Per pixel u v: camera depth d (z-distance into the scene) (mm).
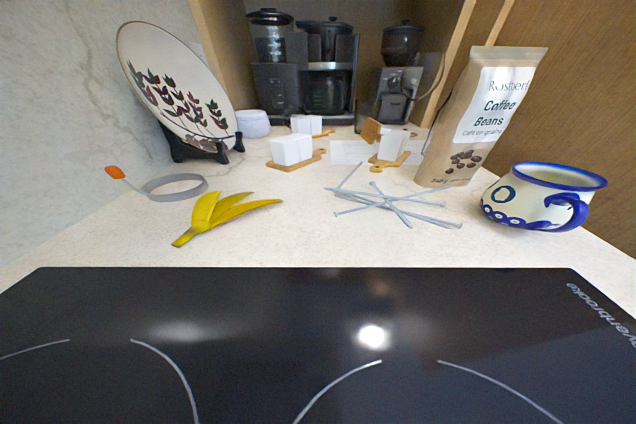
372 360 143
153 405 123
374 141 557
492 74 236
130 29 297
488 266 216
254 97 906
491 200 256
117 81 333
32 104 236
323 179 389
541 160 412
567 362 142
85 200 289
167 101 366
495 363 141
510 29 441
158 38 344
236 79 720
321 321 165
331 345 150
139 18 373
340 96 667
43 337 155
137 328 160
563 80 366
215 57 585
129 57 301
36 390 129
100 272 205
